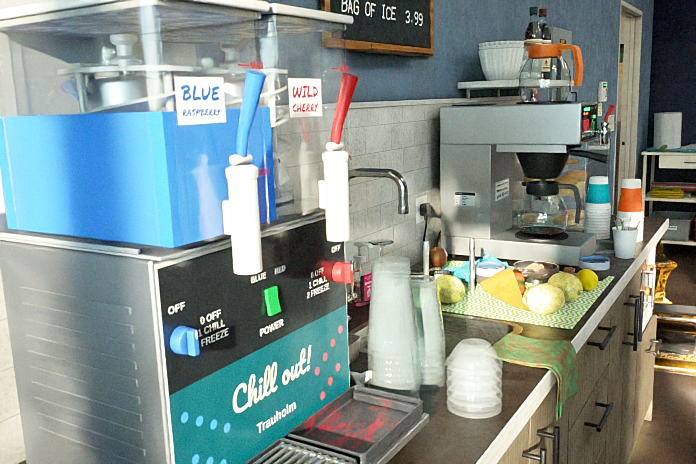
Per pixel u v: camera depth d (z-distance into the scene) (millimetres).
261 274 900
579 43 3812
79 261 804
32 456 939
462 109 2092
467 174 2122
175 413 782
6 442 998
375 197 1898
